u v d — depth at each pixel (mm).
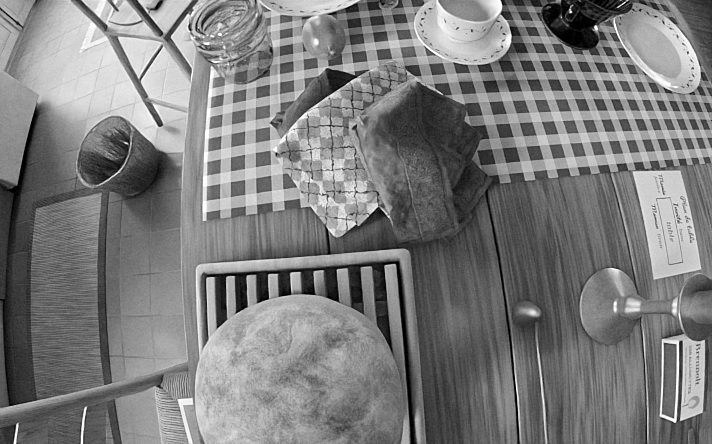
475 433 311
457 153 345
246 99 411
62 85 1394
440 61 409
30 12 1633
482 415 315
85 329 1088
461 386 324
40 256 1170
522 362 325
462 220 354
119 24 715
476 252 355
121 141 1196
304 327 247
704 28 1302
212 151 396
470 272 350
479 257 353
